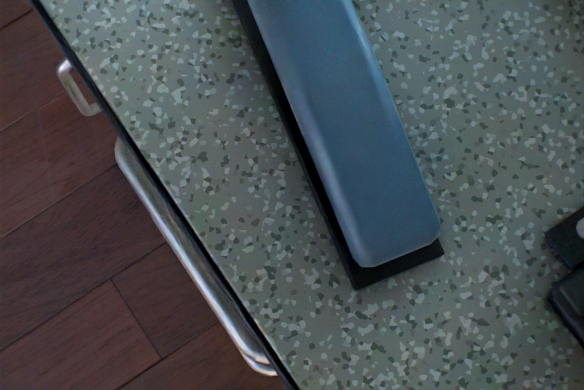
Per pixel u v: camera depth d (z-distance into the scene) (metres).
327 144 0.356
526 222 0.396
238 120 0.404
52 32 0.413
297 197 0.397
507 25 0.414
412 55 0.411
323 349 0.384
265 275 0.390
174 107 0.405
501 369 0.383
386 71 0.409
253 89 0.407
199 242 0.394
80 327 1.300
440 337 0.386
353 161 0.356
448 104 0.406
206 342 1.297
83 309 1.305
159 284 1.313
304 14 0.359
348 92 0.357
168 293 1.311
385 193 0.357
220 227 0.394
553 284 0.391
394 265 0.385
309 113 0.356
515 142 0.403
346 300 0.389
